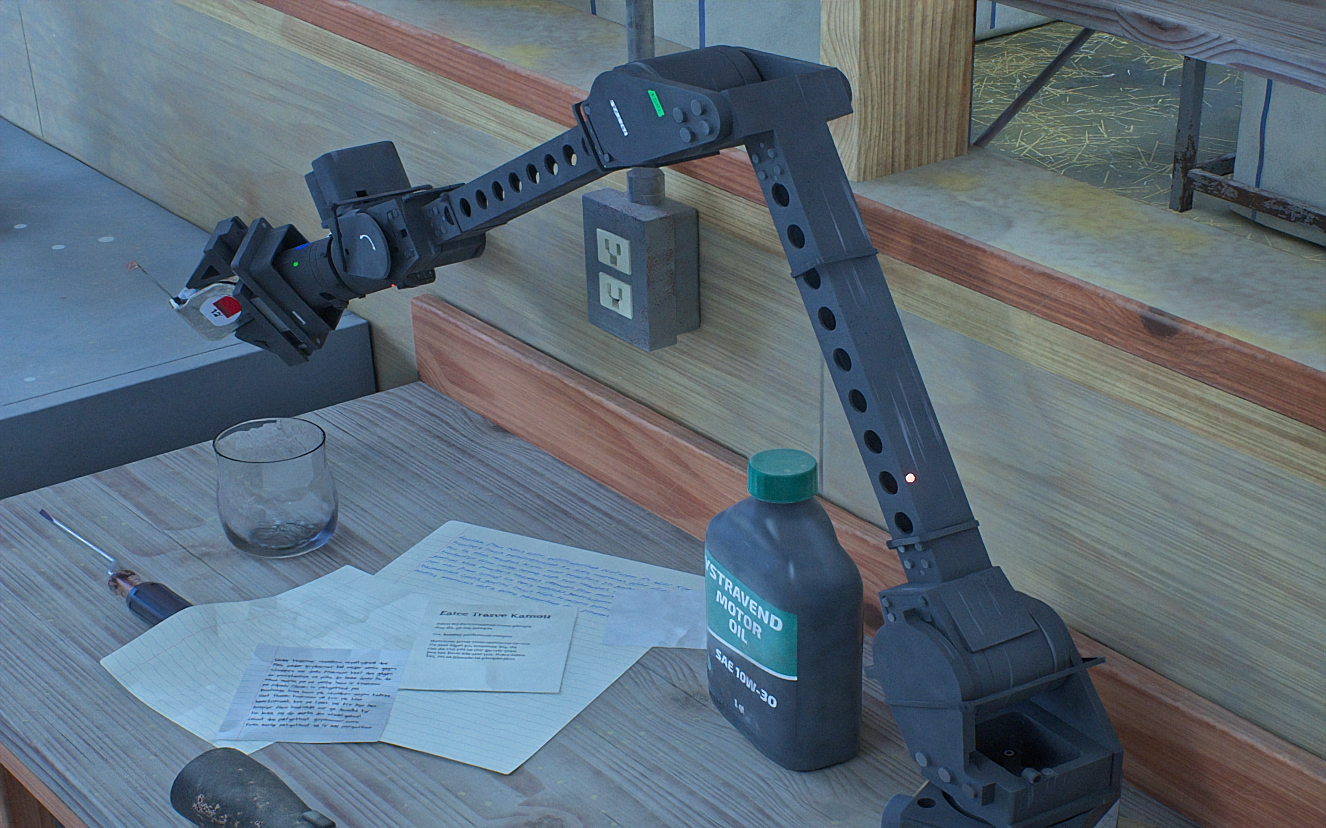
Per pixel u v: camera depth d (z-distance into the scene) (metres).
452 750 1.494
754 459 1.411
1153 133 4.947
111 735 1.520
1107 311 1.333
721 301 1.644
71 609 1.666
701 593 1.667
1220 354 1.276
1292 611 1.315
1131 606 1.420
